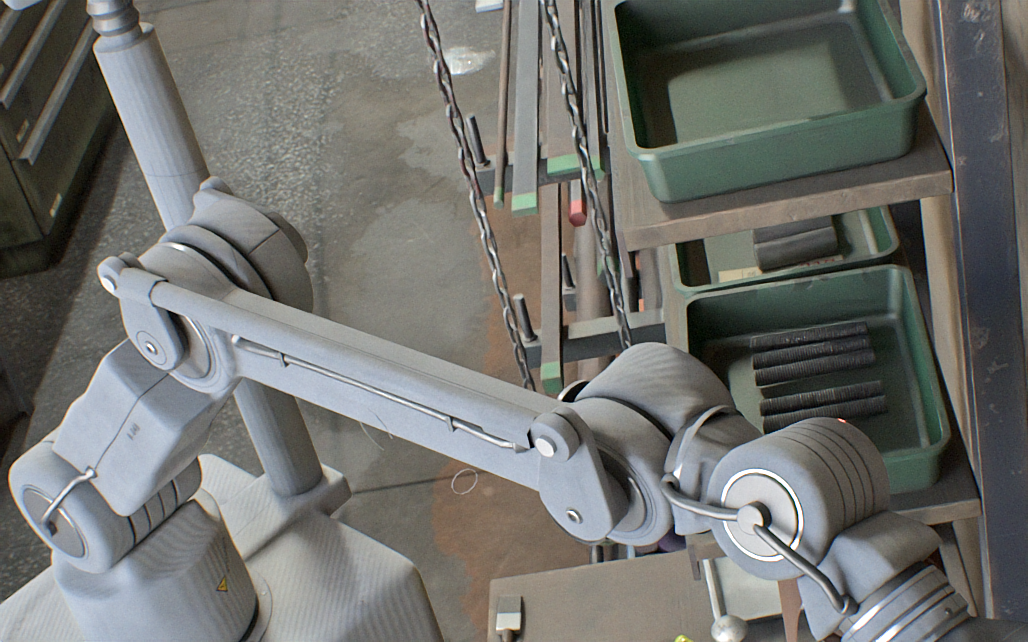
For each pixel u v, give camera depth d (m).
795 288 1.158
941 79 0.859
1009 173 0.875
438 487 3.113
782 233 1.244
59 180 4.160
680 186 0.895
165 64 1.375
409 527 3.040
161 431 1.206
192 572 1.405
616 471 0.874
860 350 1.121
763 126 0.873
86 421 1.272
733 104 0.979
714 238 1.293
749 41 1.037
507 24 2.450
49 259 4.138
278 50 4.863
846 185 0.885
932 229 1.512
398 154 4.188
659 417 0.880
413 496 3.108
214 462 1.699
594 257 2.895
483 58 4.514
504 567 2.899
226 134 4.498
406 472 3.169
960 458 1.038
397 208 3.974
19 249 4.081
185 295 0.988
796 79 0.986
